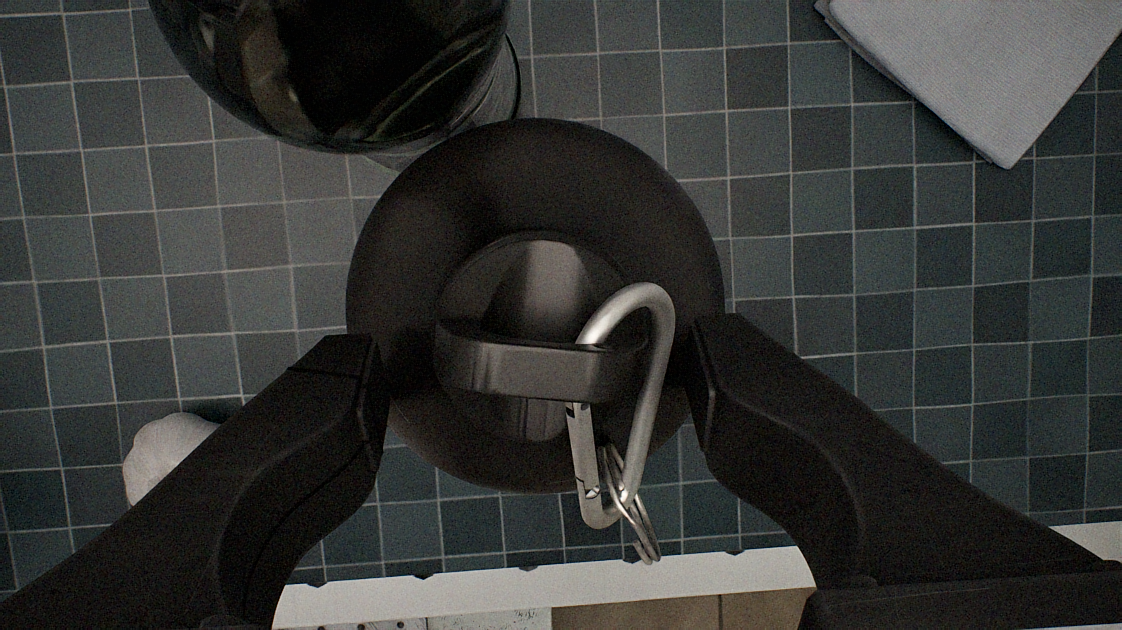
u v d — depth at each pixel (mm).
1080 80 353
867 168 364
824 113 360
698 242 154
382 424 144
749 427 125
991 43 350
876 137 363
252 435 121
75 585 99
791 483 124
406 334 145
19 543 369
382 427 144
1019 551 98
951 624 81
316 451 122
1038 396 382
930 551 99
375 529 376
